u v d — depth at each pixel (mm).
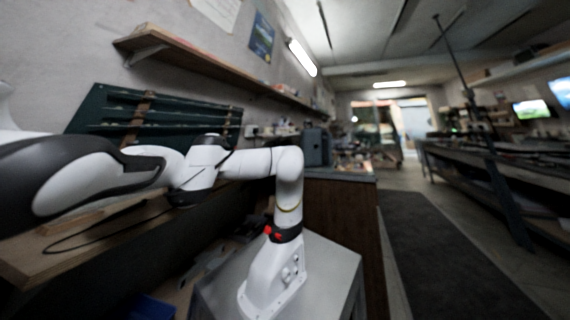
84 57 422
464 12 2177
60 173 143
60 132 376
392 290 917
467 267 1056
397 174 3174
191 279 542
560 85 2397
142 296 454
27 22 348
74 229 330
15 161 128
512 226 1281
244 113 1035
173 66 640
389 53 3379
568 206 1328
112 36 478
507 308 810
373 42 2933
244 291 385
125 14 512
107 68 462
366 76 4901
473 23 2413
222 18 925
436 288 922
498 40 2902
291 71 1962
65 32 396
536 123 2878
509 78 3245
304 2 1979
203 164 437
